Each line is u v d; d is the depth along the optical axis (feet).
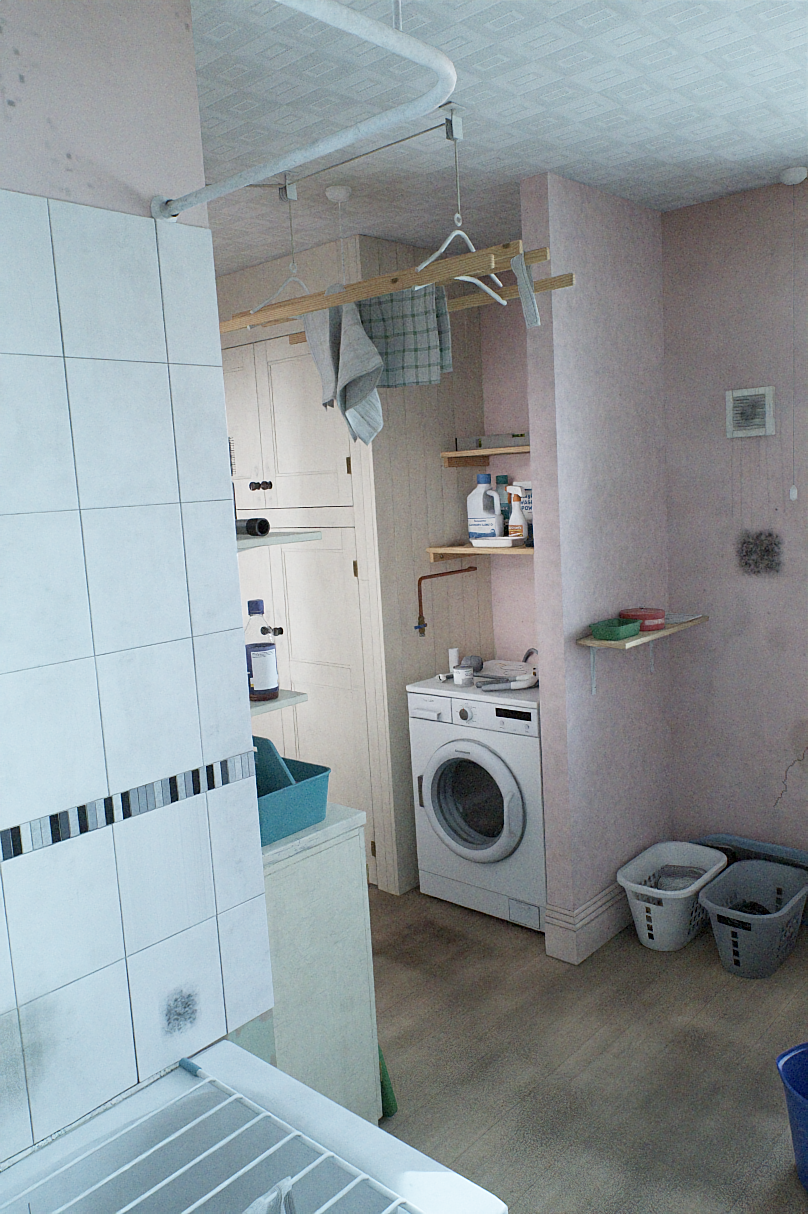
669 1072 8.451
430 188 9.632
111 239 5.320
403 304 8.329
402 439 11.964
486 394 13.113
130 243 5.410
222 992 6.170
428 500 12.397
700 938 10.796
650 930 10.735
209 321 5.837
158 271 5.555
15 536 4.989
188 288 5.712
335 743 12.816
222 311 13.110
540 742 10.632
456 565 12.899
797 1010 9.285
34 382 5.026
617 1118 7.893
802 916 10.896
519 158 8.868
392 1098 7.957
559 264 9.541
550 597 9.980
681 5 6.083
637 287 10.739
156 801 5.720
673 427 11.334
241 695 6.165
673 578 11.605
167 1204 5.583
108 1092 5.572
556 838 10.365
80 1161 5.244
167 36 5.557
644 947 10.667
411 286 7.342
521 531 12.123
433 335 8.162
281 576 13.047
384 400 11.685
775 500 10.637
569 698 10.082
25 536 5.030
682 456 11.308
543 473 9.824
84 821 5.370
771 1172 7.199
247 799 6.245
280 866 6.785
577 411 9.925
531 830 10.862
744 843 11.075
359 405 8.510
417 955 10.779
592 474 10.209
